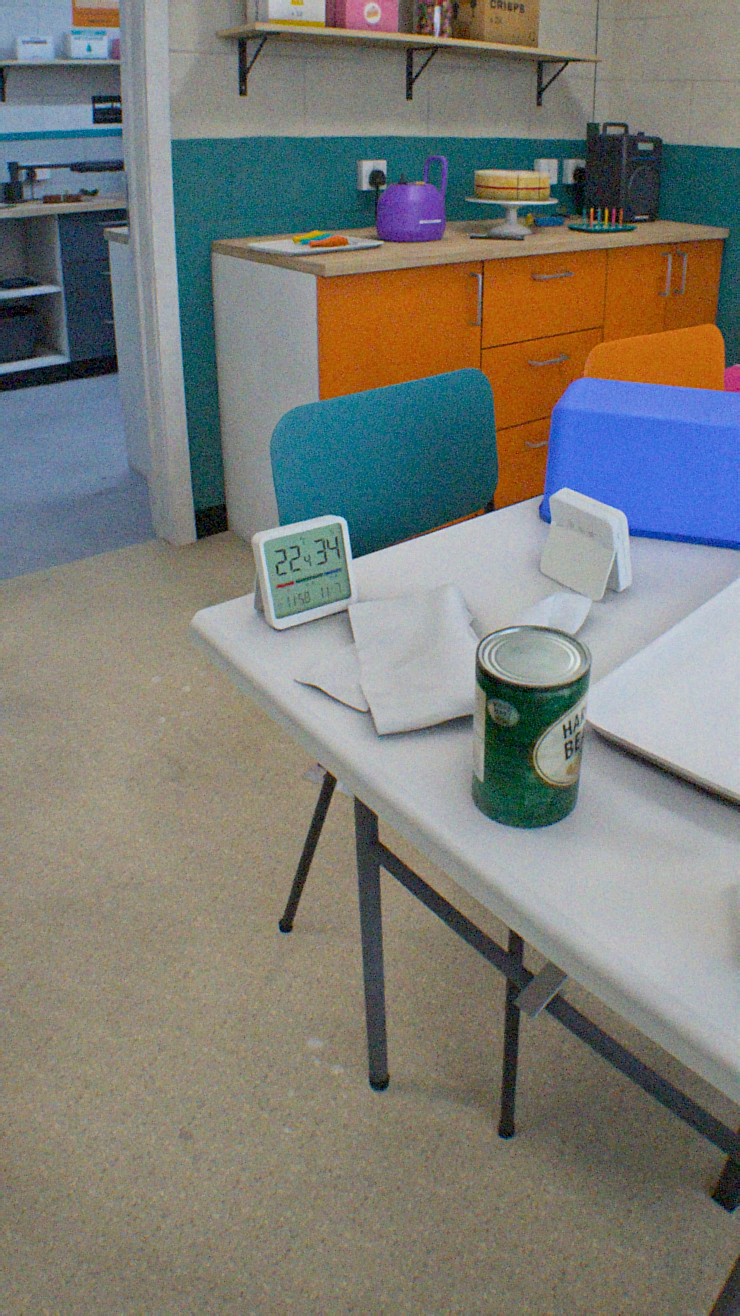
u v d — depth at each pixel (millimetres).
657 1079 640
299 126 2516
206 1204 876
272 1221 863
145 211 2298
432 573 890
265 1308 762
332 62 2530
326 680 702
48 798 1548
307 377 2171
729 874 514
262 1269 806
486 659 552
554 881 512
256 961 1243
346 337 2139
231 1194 892
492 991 1208
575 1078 1068
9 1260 772
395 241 2437
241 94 2368
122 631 2124
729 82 2936
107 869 1396
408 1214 882
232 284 2375
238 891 1376
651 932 473
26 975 1171
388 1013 1167
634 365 1506
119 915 1304
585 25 3151
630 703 683
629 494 972
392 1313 767
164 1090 1021
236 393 2474
